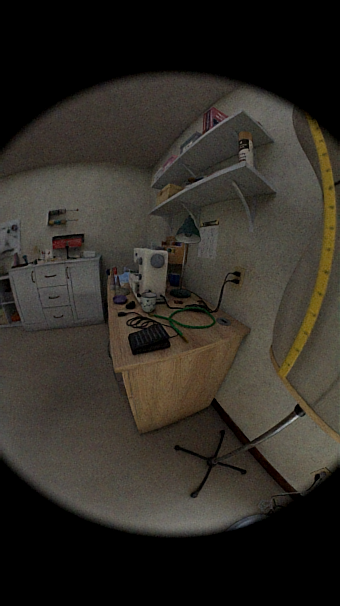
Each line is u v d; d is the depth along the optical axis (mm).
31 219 1153
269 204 421
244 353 653
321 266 97
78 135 591
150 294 686
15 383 623
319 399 89
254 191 429
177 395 566
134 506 205
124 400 875
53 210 1250
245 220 556
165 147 1078
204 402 778
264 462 387
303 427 290
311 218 284
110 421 693
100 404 795
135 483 342
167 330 538
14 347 960
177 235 648
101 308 1694
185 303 808
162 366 431
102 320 1793
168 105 415
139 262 675
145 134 818
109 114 436
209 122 314
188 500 263
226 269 729
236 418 674
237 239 626
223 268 749
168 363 437
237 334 548
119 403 842
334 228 71
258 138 276
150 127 708
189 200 731
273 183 366
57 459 315
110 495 236
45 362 977
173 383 504
